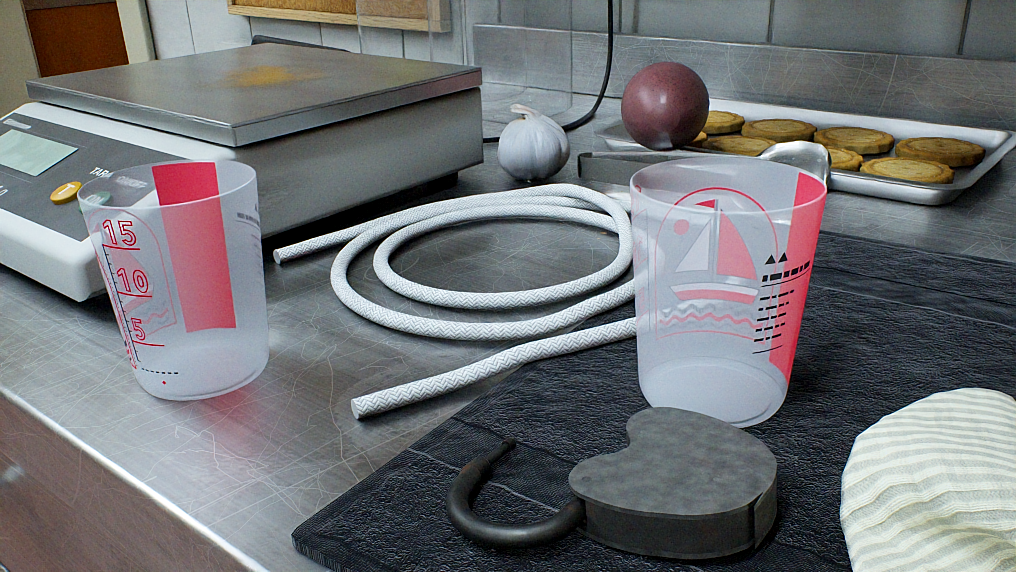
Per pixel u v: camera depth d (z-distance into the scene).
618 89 0.841
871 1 0.688
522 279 0.446
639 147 0.639
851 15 0.701
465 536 0.252
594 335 0.361
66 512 0.420
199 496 0.288
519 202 0.541
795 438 0.300
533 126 0.583
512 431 0.309
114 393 0.352
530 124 0.584
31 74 2.122
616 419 0.314
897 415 0.267
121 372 0.368
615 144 0.652
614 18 0.838
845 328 0.374
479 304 0.408
